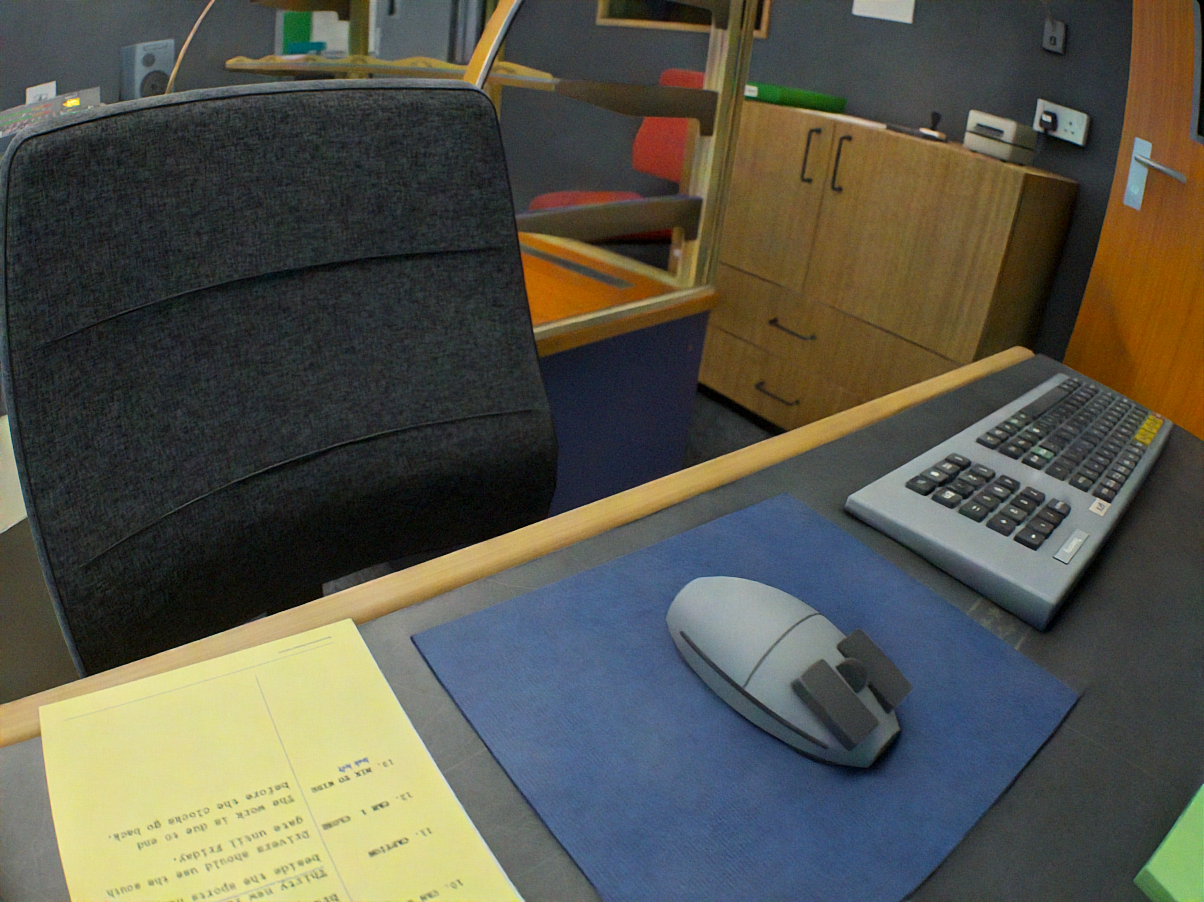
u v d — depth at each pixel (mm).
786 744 284
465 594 352
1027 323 1689
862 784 268
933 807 258
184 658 295
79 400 391
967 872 233
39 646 791
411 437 576
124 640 428
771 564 387
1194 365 1321
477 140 530
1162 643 347
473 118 523
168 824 225
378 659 310
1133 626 360
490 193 550
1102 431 544
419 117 510
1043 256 1577
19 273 337
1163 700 307
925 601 369
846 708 270
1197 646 343
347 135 492
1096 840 238
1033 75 1568
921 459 485
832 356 1857
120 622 420
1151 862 212
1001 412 572
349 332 535
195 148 425
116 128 376
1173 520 470
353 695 291
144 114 393
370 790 253
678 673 315
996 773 271
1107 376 1522
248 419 493
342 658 307
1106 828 243
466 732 282
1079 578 386
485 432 606
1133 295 1414
